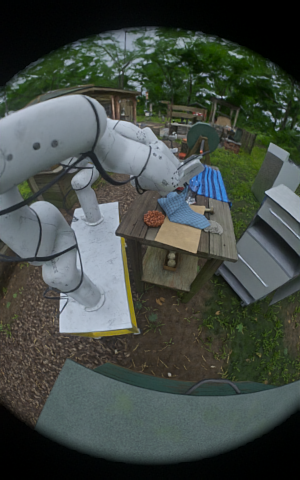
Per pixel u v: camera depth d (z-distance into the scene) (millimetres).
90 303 478
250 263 820
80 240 729
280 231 559
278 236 744
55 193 1560
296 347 709
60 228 335
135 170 262
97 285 572
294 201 554
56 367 682
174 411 133
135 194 1964
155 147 329
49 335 832
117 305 536
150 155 255
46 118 83
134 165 255
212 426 99
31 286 1067
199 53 4961
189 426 105
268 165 1682
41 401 444
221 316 1005
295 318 884
